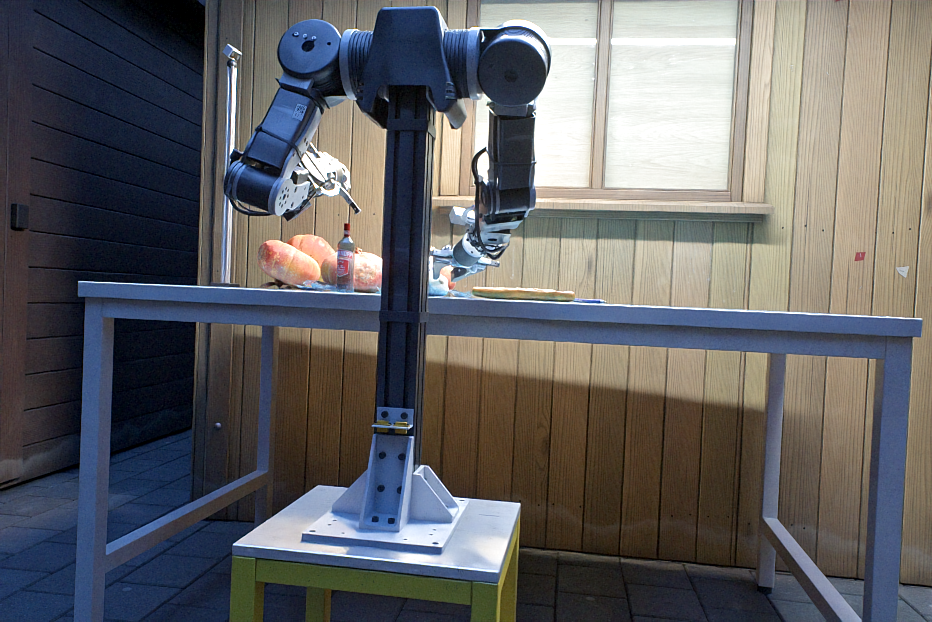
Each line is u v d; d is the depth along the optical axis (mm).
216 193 2513
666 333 1340
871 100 2219
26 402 2856
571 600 1998
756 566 2151
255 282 2512
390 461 1091
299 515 1121
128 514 2576
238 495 2187
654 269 2319
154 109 3614
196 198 4048
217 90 2517
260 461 2385
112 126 3297
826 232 2246
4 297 2694
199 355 2548
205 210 2533
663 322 1331
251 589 983
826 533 2263
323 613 1267
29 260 2835
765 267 2272
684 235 2306
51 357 2979
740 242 2281
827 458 2258
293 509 1150
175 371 3916
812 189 2249
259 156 1062
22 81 2734
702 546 2317
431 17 1048
